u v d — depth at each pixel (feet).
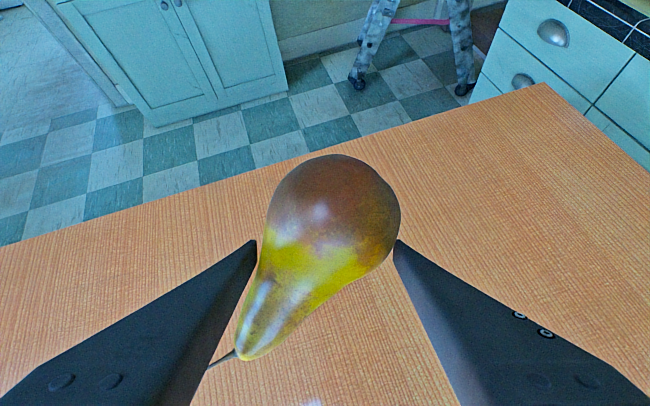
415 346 1.271
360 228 0.440
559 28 2.444
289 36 6.589
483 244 1.476
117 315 1.450
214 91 5.874
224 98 6.121
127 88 5.274
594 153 1.693
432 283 0.387
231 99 6.189
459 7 4.713
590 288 1.330
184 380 0.268
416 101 5.919
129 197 5.298
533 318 1.288
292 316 0.490
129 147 5.951
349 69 6.617
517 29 2.853
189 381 0.278
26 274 1.608
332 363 1.265
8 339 1.436
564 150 1.721
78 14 4.254
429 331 0.361
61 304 1.504
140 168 5.632
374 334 1.309
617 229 1.456
